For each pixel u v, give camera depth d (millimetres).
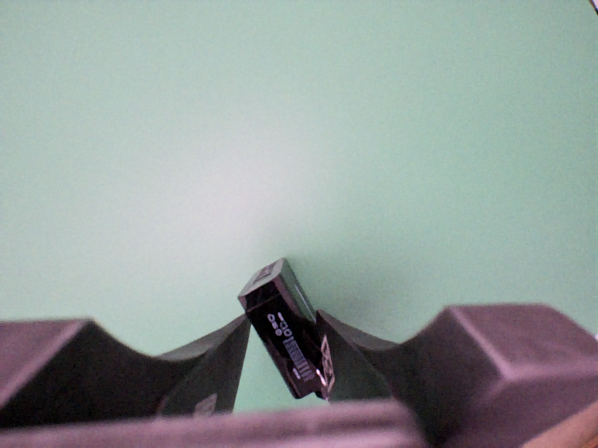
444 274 175
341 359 82
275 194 166
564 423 967
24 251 158
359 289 172
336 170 168
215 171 163
